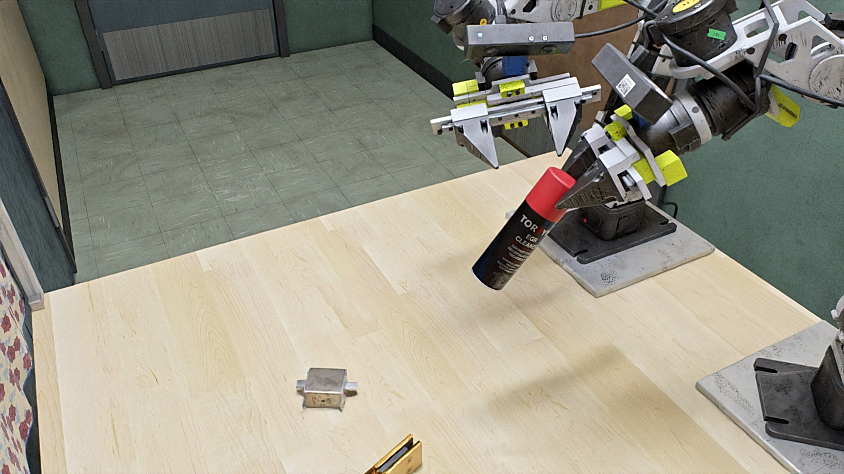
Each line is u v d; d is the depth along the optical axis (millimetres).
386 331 974
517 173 1341
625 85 606
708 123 647
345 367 917
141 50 3437
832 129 1588
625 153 621
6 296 943
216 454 803
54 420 846
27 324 1306
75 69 3354
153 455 803
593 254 1084
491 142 760
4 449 696
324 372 870
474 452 803
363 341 957
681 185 2078
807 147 1659
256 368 916
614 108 1030
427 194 1279
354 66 3675
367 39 4000
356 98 3329
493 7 808
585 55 2298
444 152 2867
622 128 653
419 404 863
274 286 1059
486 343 953
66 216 2393
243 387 889
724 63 600
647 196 589
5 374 788
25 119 2146
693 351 937
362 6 3874
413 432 828
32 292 1021
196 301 1030
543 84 778
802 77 585
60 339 965
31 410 846
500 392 879
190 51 3552
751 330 971
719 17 593
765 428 812
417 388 885
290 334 970
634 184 591
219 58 3642
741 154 1843
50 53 3265
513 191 1286
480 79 822
